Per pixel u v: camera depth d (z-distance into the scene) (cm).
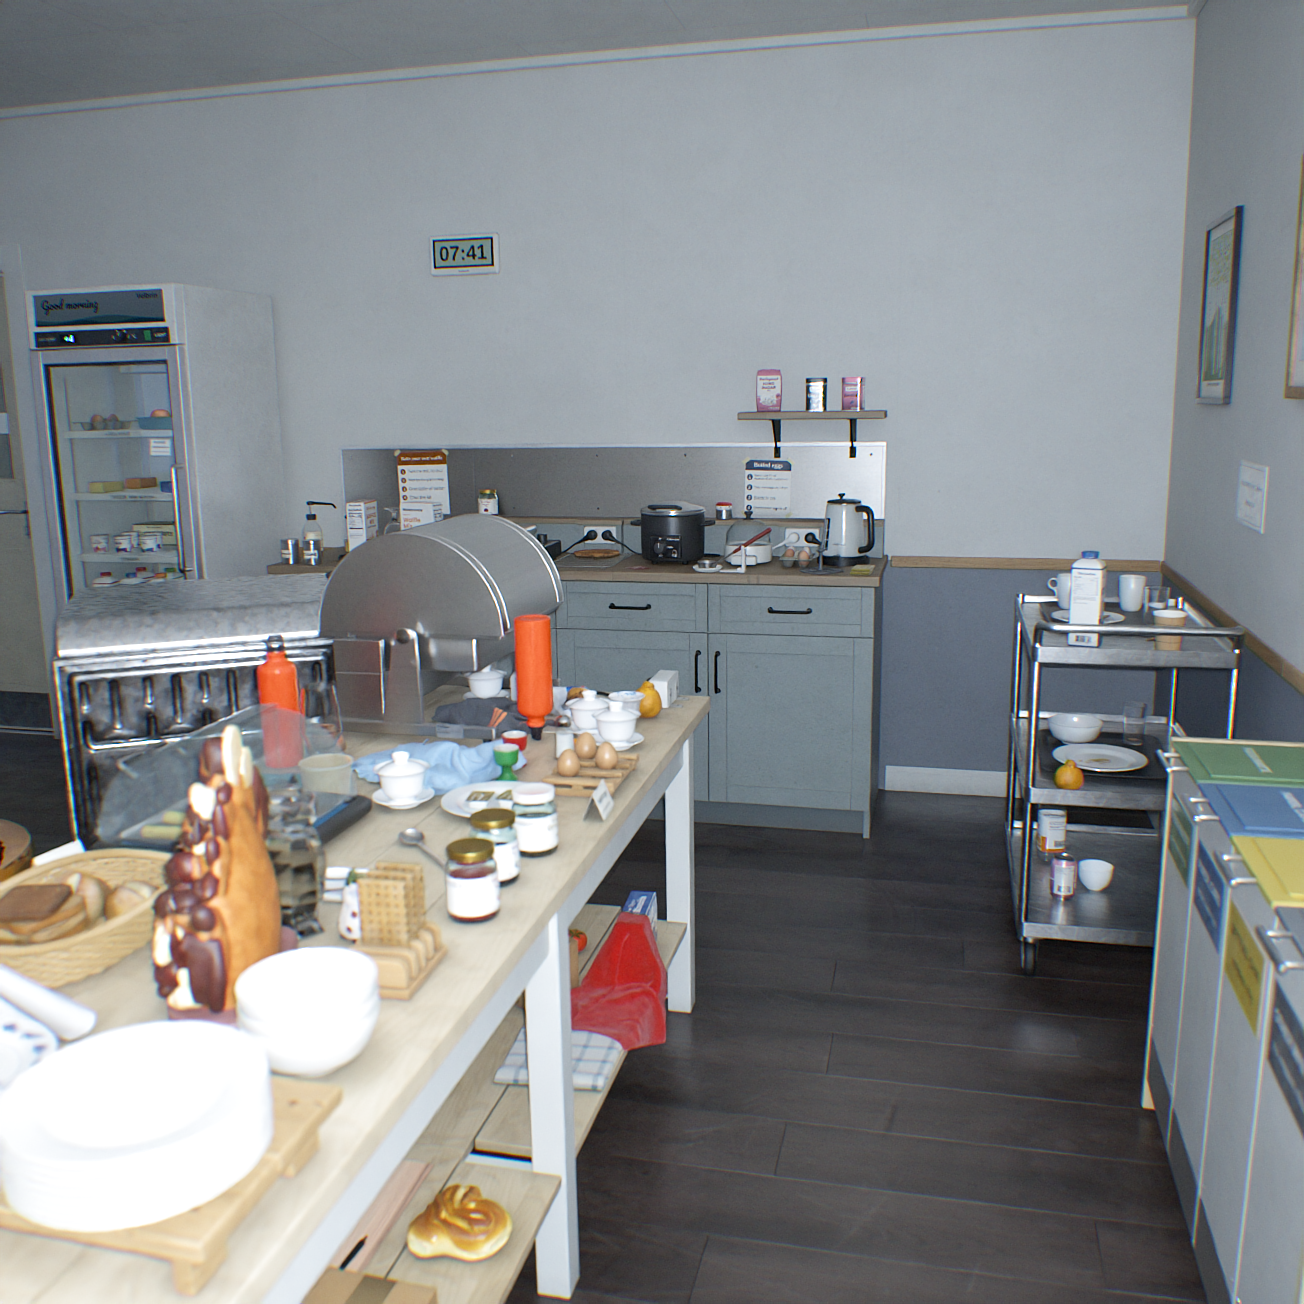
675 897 292.7
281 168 472.6
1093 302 412.6
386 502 489.6
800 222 430.4
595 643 420.4
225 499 453.2
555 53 434.2
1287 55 278.4
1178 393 404.7
